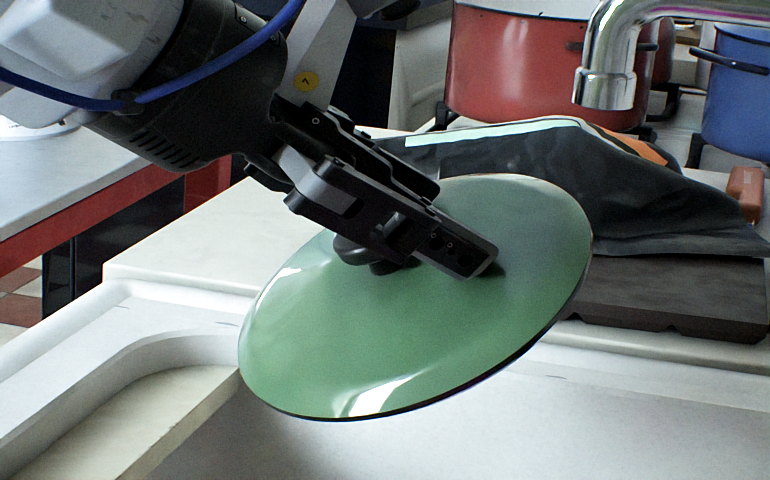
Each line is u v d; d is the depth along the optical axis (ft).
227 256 3.176
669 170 3.457
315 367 2.005
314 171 1.745
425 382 1.907
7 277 10.578
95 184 4.467
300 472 2.855
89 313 2.802
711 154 5.065
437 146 3.529
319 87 1.871
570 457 2.700
